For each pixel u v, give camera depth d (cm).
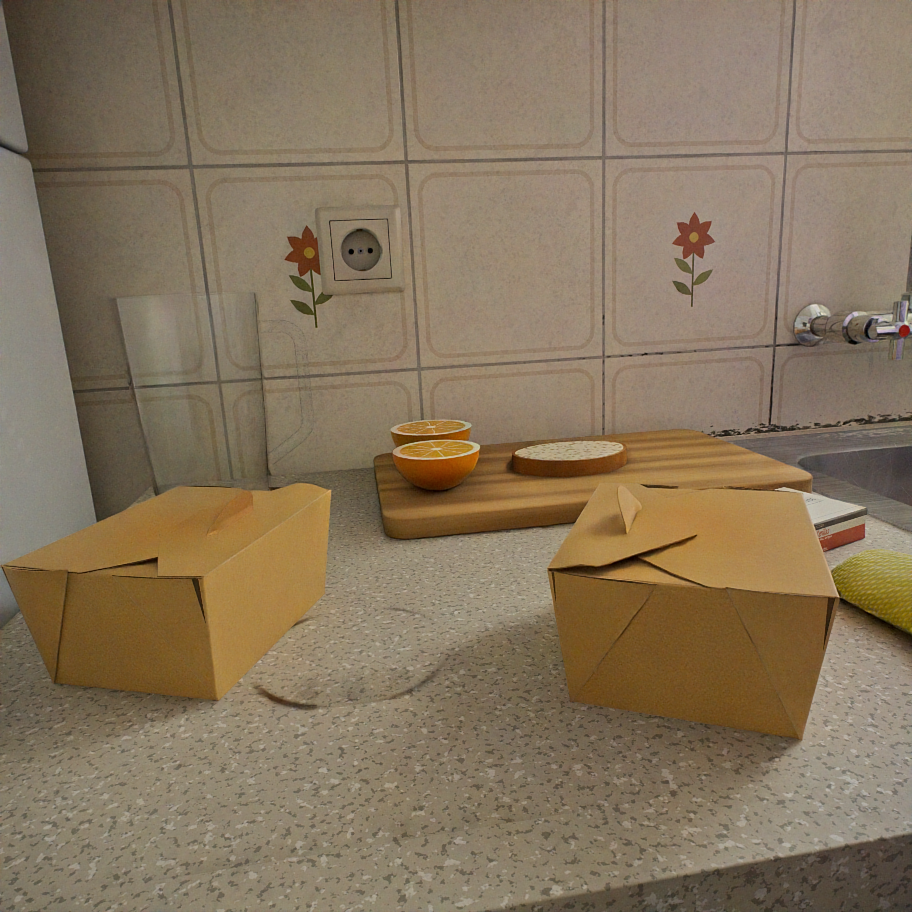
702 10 67.4
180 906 20.5
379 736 27.9
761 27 68.6
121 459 68.3
